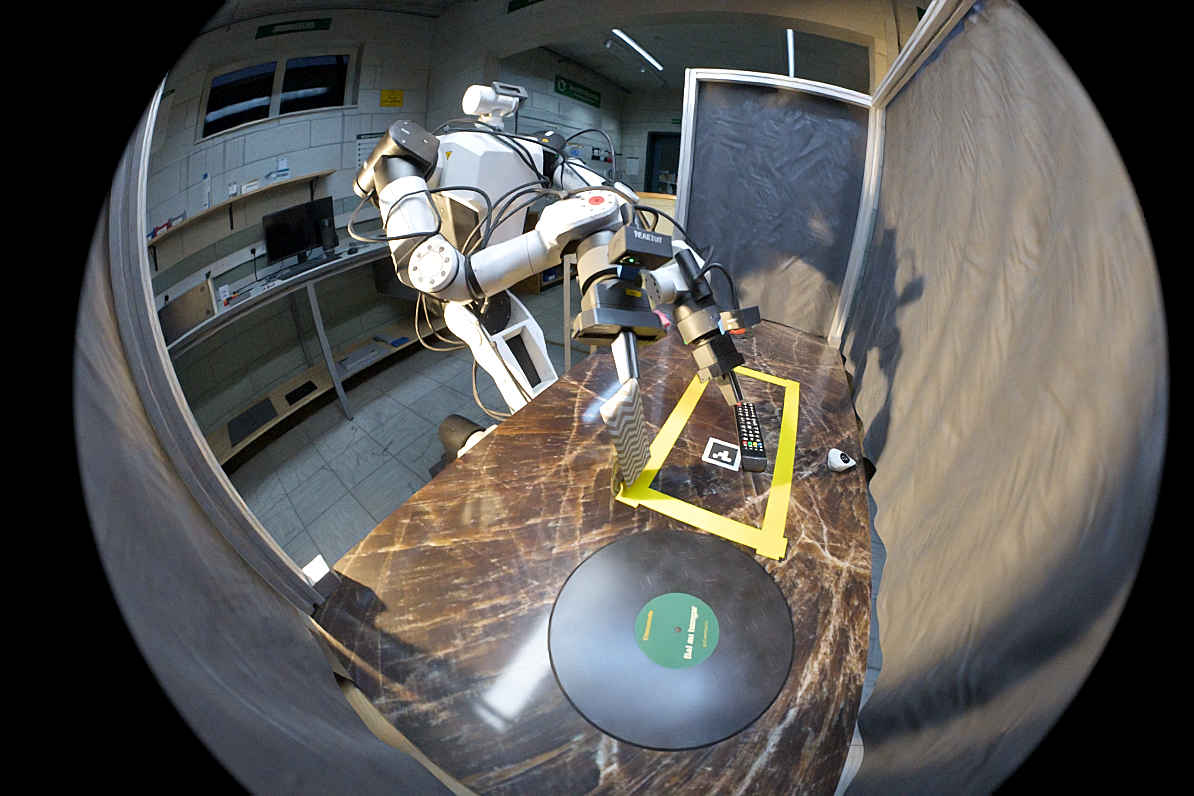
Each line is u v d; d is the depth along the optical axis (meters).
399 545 0.380
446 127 0.479
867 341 0.773
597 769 0.183
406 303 2.463
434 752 0.164
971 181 0.262
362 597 0.299
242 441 1.041
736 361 0.622
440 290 0.437
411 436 1.570
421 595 0.327
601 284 0.429
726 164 1.027
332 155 1.367
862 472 0.550
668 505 0.493
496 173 0.559
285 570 0.220
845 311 1.016
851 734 0.176
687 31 1.985
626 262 0.394
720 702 0.247
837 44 1.450
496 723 0.214
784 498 0.504
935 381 0.372
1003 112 0.116
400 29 1.173
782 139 0.883
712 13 0.952
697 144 1.031
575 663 0.287
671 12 1.005
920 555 0.276
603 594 0.365
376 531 0.389
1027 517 0.123
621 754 0.200
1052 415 0.116
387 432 1.570
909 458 0.414
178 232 0.503
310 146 1.178
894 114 0.554
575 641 0.310
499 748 0.189
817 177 0.898
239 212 0.909
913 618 0.233
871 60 0.784
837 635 0.297
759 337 1.070
